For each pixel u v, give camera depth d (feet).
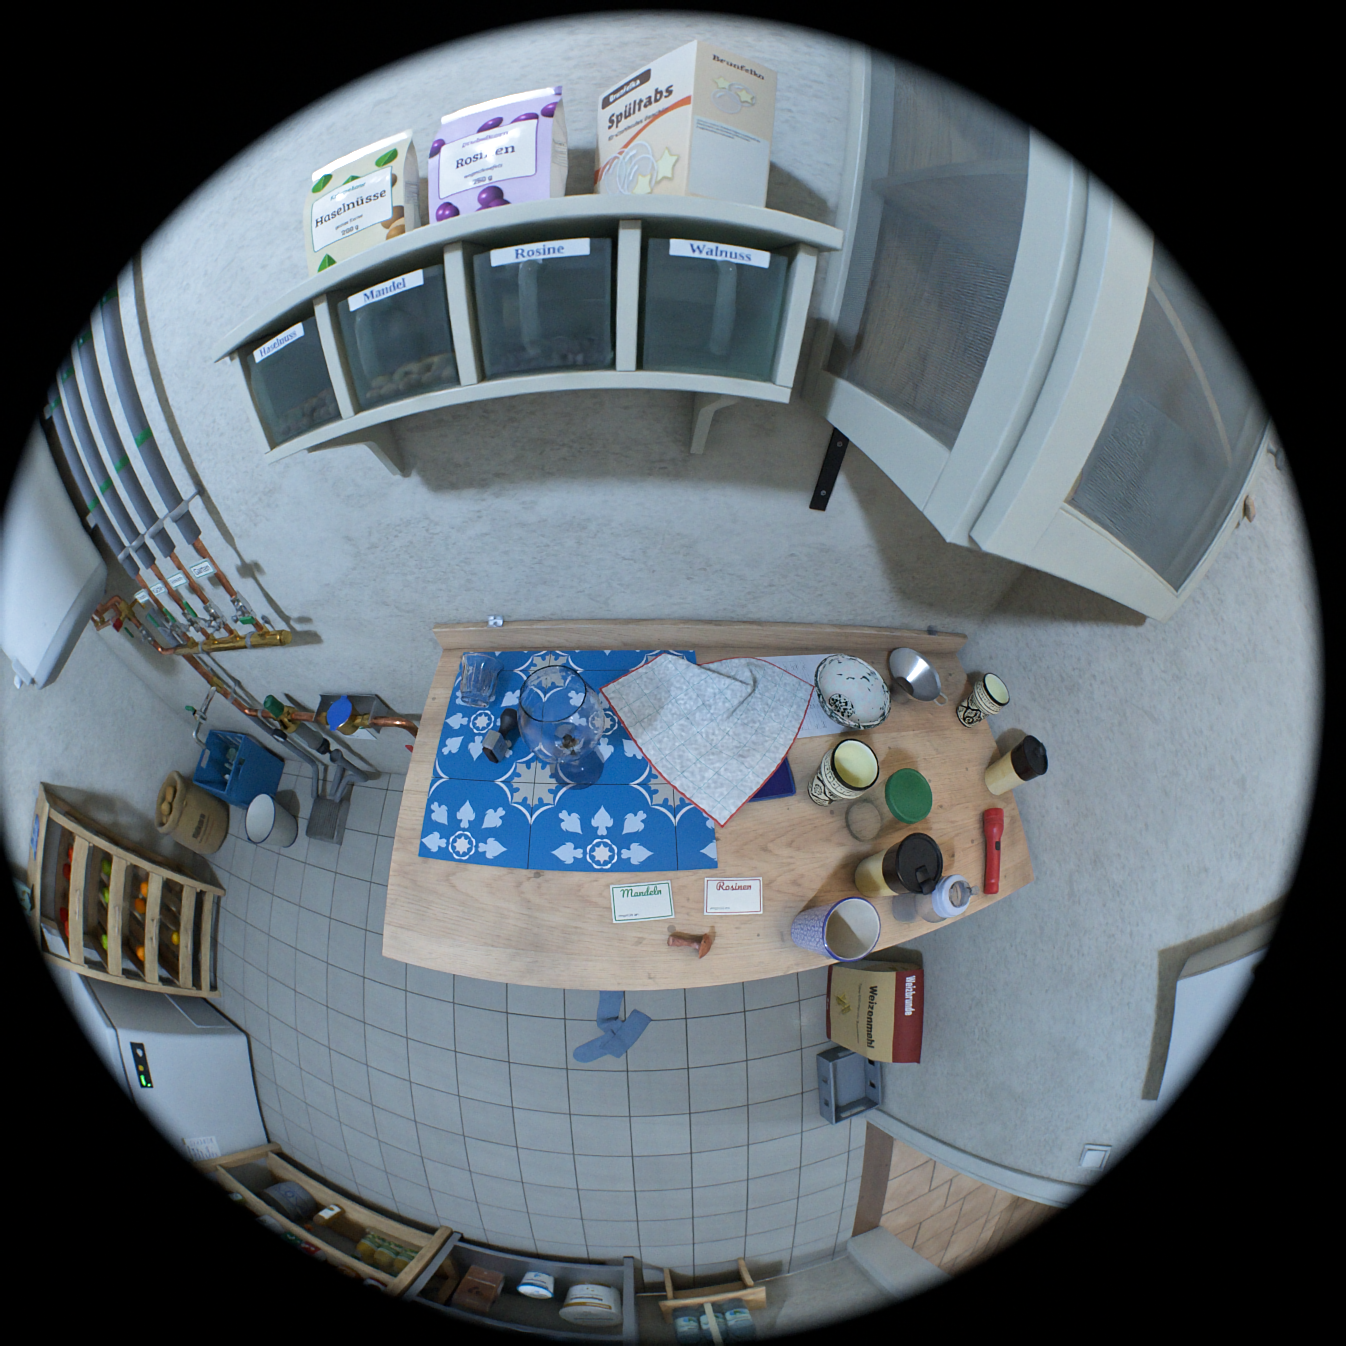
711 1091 2.568
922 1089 1.618
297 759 4.374
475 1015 2.944
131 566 0.874
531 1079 2.549
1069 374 0.220
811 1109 2.291
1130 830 0.867
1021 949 1.436
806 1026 3.012
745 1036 2.995
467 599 2.066
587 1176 1.716
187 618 1.435
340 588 1.858
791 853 1.709
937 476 0.613
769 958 1.413
